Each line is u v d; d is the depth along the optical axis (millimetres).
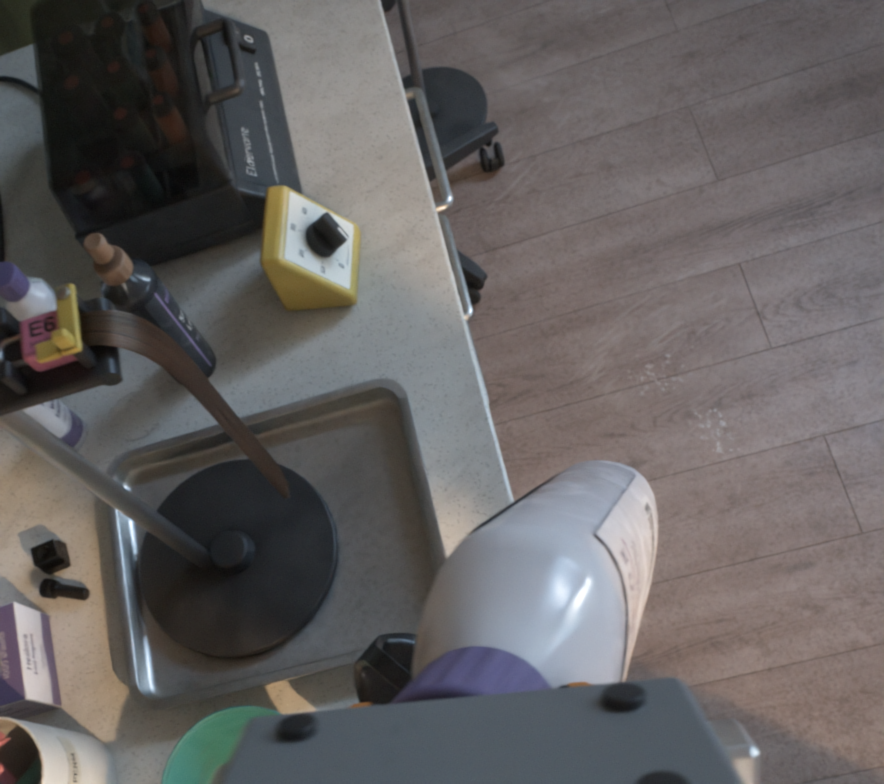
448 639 191
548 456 1636
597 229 1733
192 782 668
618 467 333
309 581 704
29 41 1301
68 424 774
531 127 1826
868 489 1499
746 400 1583
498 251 1768
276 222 725
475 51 1905
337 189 816
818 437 1539
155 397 800
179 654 726
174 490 753
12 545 793
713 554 1526
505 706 126
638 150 1759
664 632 1511
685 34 1804
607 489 277
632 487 302
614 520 238
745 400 1583
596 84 1819
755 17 1779
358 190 810
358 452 738
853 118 1677
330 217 725
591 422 1635
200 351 761
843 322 1581
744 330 1617
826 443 1534
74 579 770
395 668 393
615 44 1833
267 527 722
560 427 1645
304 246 735
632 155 1759
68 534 783
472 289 1705
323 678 699
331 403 736
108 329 409
